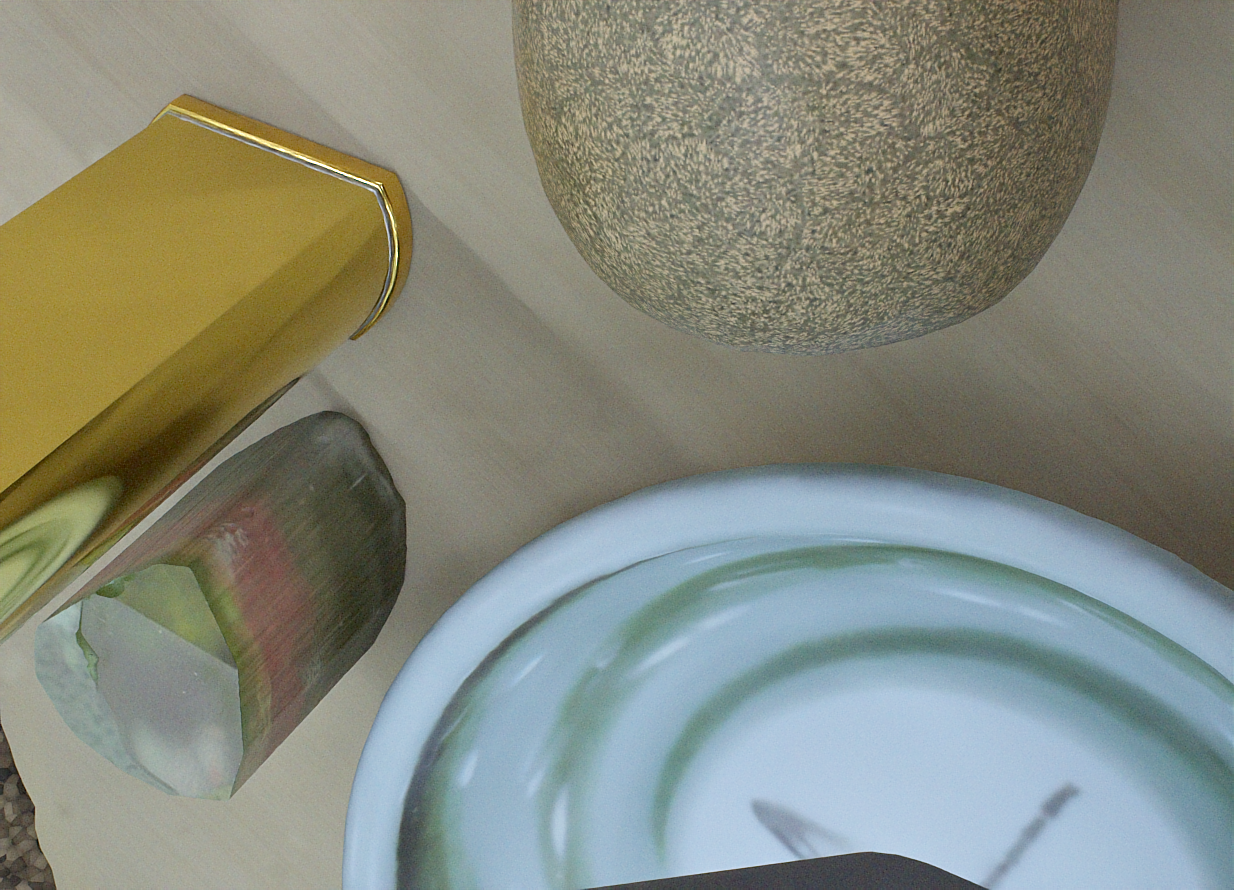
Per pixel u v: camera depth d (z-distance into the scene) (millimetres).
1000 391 240
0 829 298
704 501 226
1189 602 215
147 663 244
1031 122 192
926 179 188
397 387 261
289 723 254
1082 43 194
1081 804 243
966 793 247
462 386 259
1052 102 193
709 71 184
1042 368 237
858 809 251
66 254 231
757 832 256
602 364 252
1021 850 247
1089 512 241
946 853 250
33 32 259
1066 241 232
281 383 239
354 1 246
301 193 246
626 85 186
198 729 245
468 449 261
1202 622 215
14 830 299
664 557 232
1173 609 215
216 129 252
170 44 255
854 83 184
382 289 252
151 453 219
